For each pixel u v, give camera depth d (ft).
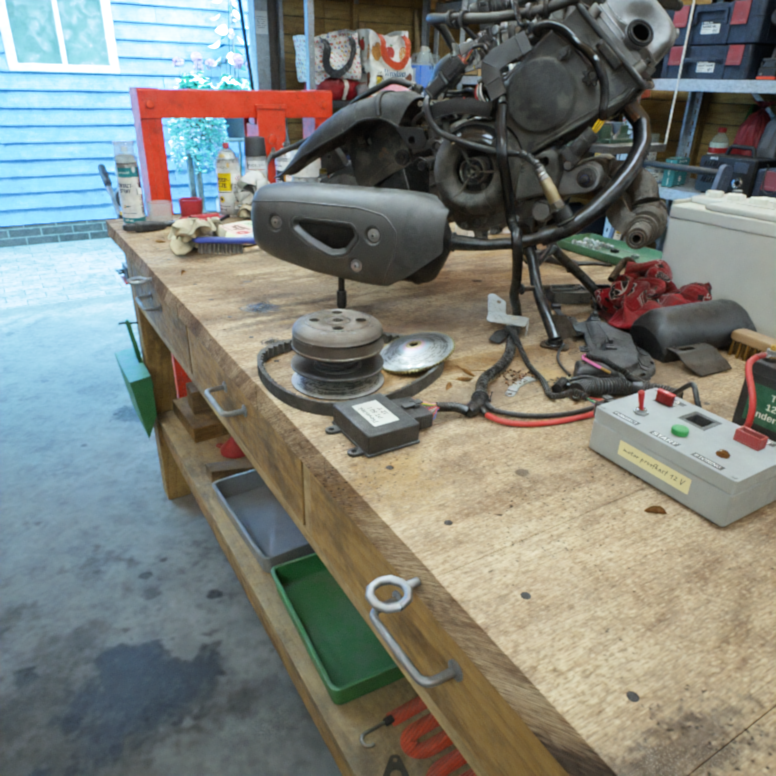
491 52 2.769
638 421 2.027
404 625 2.060
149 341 5.688
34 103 14.628
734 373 2.810
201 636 4.888
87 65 14.855
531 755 1.566
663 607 1.533
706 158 8.812
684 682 1.340
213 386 3.674
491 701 1.679
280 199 3.167
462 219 3.362
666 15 2.706
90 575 5.451
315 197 3.088
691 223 3.409
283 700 4.404
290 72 12.256
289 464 2.749
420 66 12.102
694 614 1.515
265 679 4.553
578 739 1.233
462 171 3.049
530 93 2.818
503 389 2.604
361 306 3.517
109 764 3.965
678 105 10.668
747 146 8.551
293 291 3.729
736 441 1.927
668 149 10.988
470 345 3.032
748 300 3.247
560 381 2.567
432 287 3.872
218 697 4.412
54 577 5.419
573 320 3.225
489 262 4.448
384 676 3.291
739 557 1.704
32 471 6.845
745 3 7.910
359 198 2.999
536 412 2.428
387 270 3.025
